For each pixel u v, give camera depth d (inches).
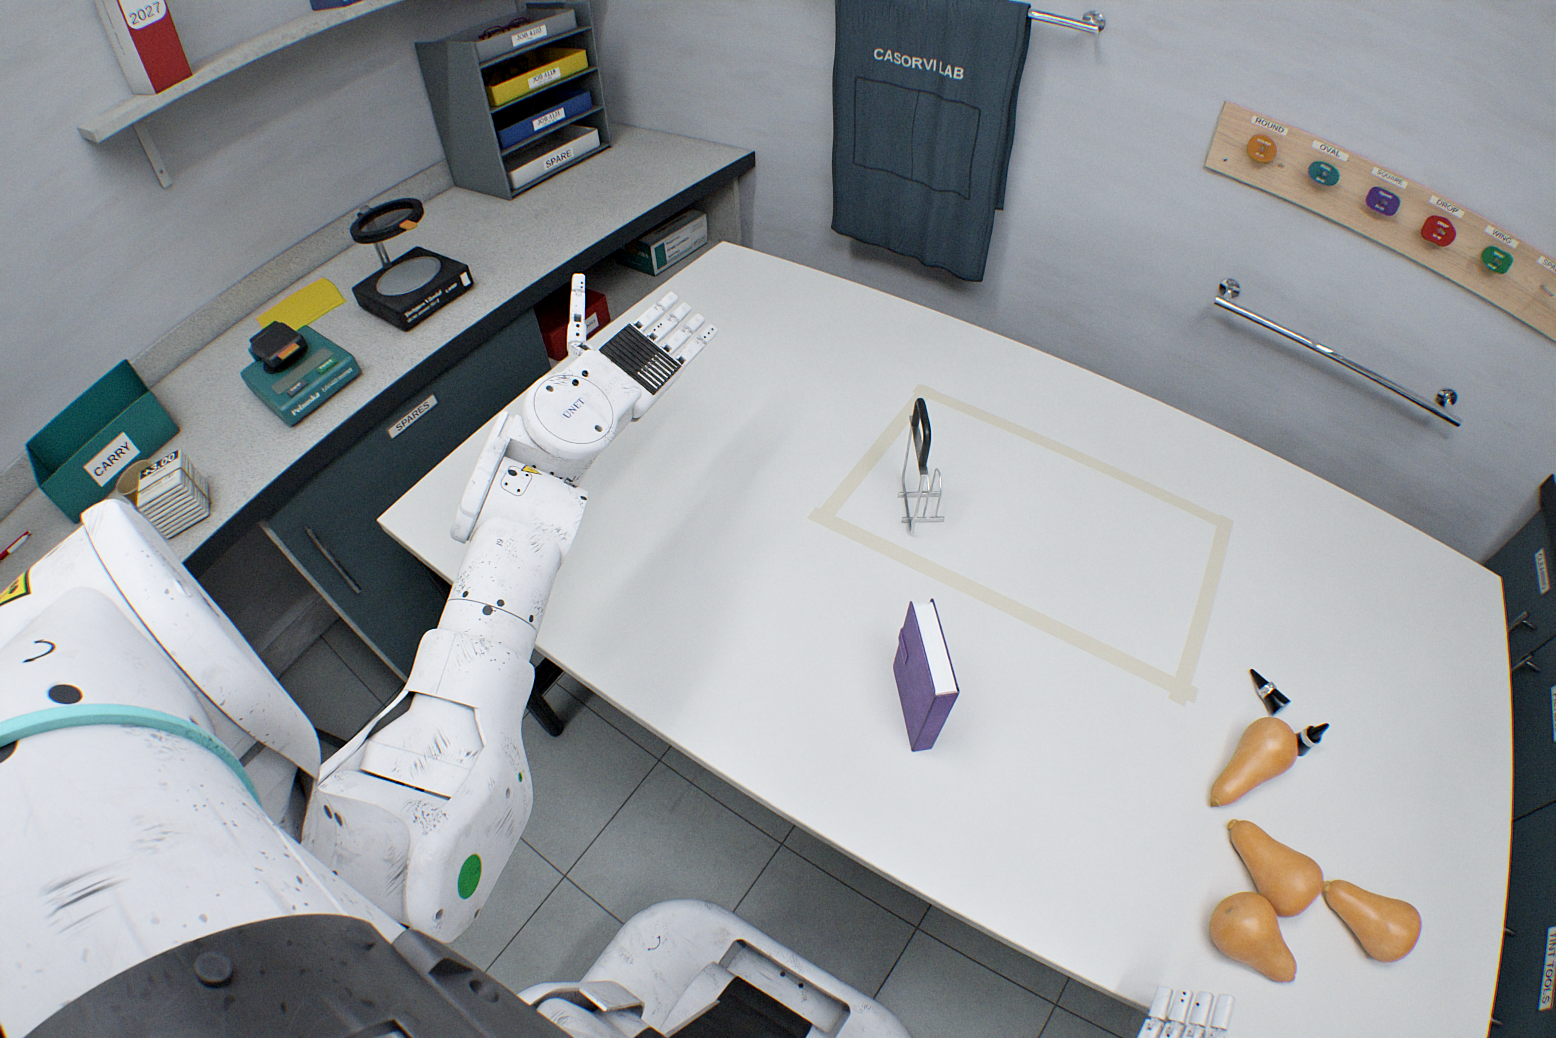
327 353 38.30
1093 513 34.85
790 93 52.12
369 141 48.17
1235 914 20.33
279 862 4.31
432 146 53.55
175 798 3.93
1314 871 20.50
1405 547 32.94
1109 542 33.66
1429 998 18.31
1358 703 27.23
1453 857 21.85
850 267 61.96
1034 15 35.25
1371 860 22.53
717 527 34.58
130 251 35.42
